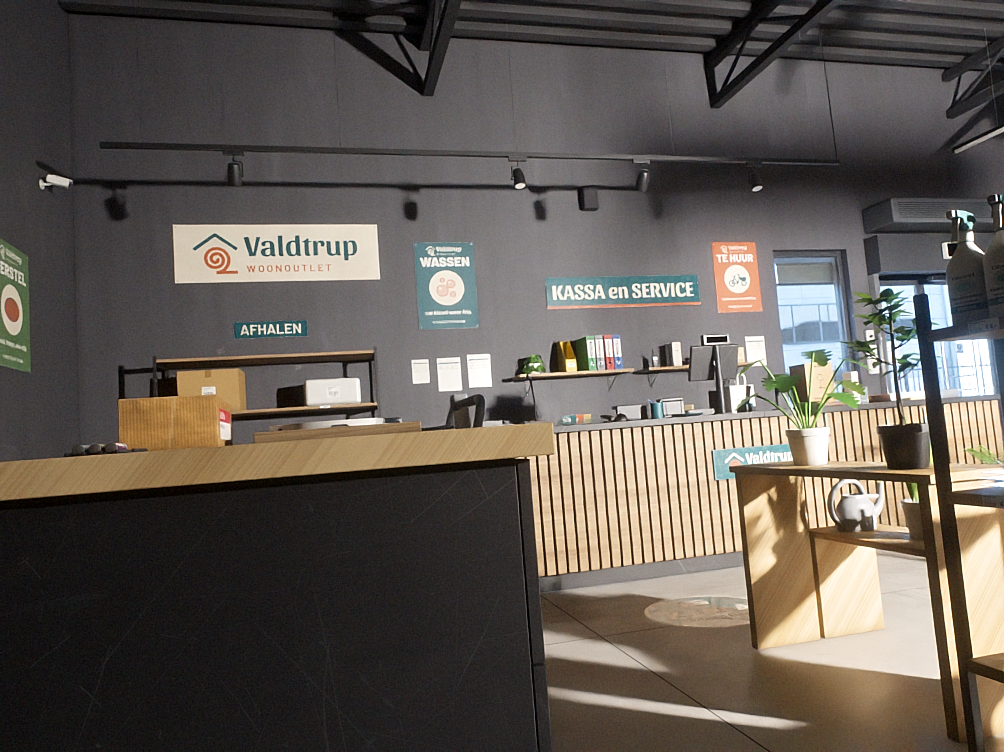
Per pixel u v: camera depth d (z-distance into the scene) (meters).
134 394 5.830
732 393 6.736
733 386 6.747
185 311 5.985
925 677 2.329
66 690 0.749
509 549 0.875
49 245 5.279
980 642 1.905
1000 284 1.554
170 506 0.789
